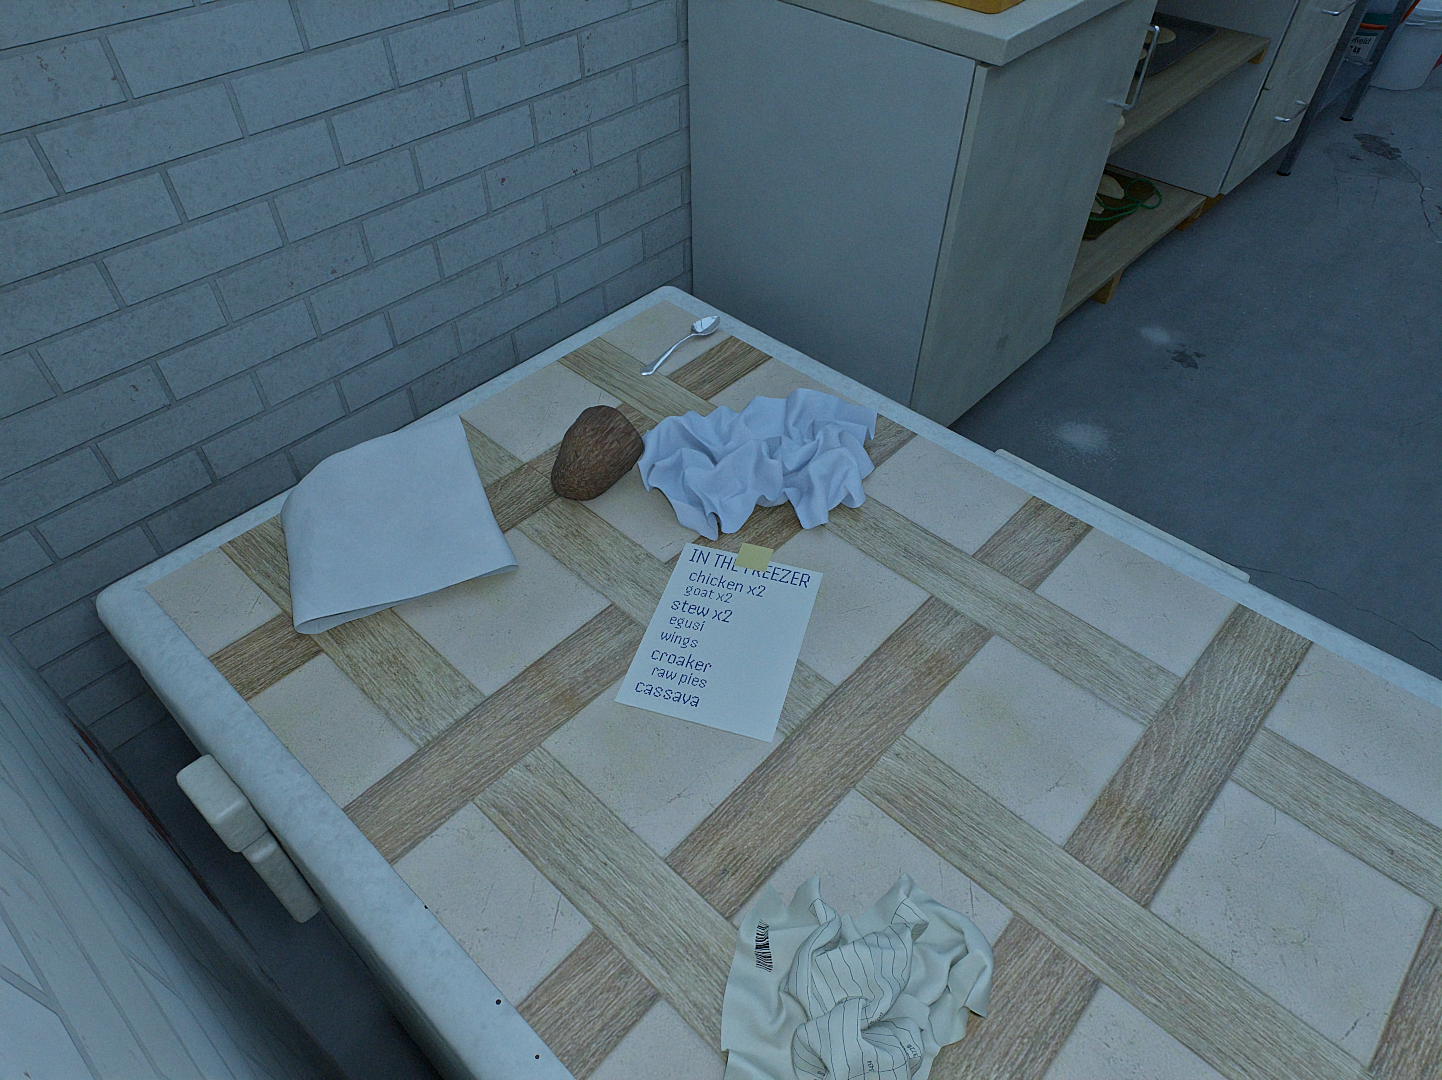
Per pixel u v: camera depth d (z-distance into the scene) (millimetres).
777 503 726
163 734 1573
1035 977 494
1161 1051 471
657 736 590
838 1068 417
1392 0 3115
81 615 1391
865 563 693
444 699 608
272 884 646
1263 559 1863
